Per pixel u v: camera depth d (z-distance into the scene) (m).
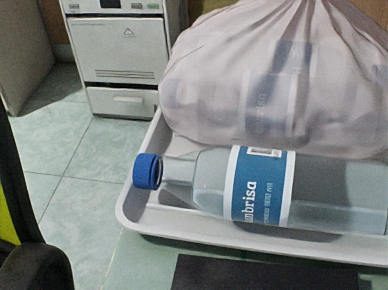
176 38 1.394
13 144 0.491
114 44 1.363
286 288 0.316
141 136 1.550
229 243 0.343
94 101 1.563
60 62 1.963
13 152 0.492
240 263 0.335
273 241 0.362
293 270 0.327
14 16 1.594
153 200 0.404
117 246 0.374
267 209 0.336
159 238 0.377
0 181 0.501
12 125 1.649
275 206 0.333
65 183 1.406
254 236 0.367
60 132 1.597
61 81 1.846
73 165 1.465
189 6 1.363
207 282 0.325
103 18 1.301
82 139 1.560
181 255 0.344
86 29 1.339
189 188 0.412
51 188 1.393
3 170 0.489
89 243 1.227
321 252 0.330
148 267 0.356
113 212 1.307
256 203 0.336
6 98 1.605
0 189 0.541
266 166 0.338
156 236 0.378
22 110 1.715
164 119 0.472
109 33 1.335
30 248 0.506
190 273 0.331
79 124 1.623
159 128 0.459
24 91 1.727
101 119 1.636
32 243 0.522
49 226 1.279
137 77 1.450
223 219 0.383
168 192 0.410
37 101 1.752
